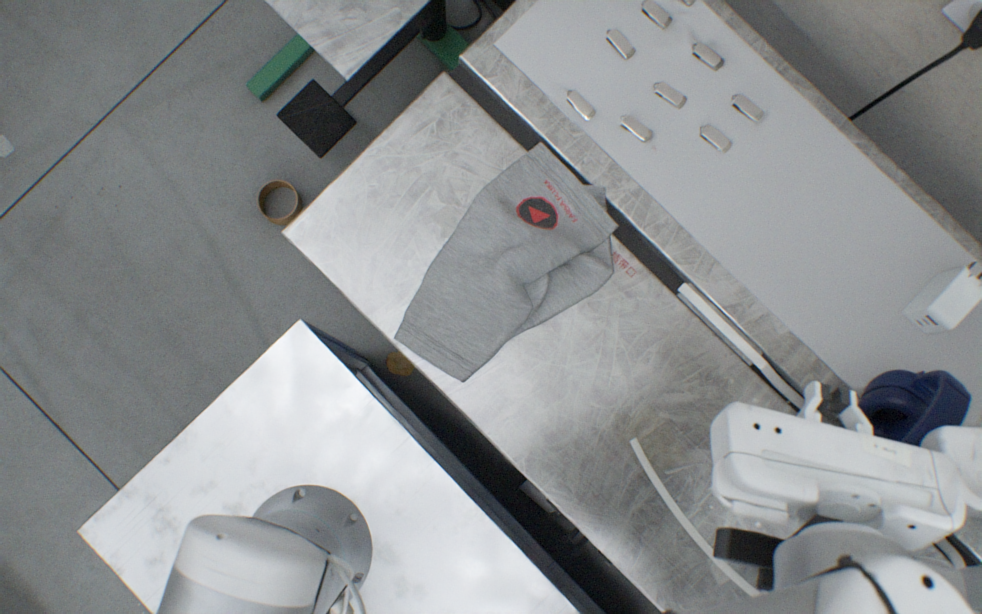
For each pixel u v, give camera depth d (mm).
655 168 1089
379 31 1125
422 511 1123
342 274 1082
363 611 722
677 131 1093
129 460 1818
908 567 493
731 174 1089
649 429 1069
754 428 722
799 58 1232
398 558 1119
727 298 1081
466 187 1090
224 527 733
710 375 1074
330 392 1134
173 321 1840
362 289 1080
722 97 1096
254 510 1123
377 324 1077
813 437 729
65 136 1868
